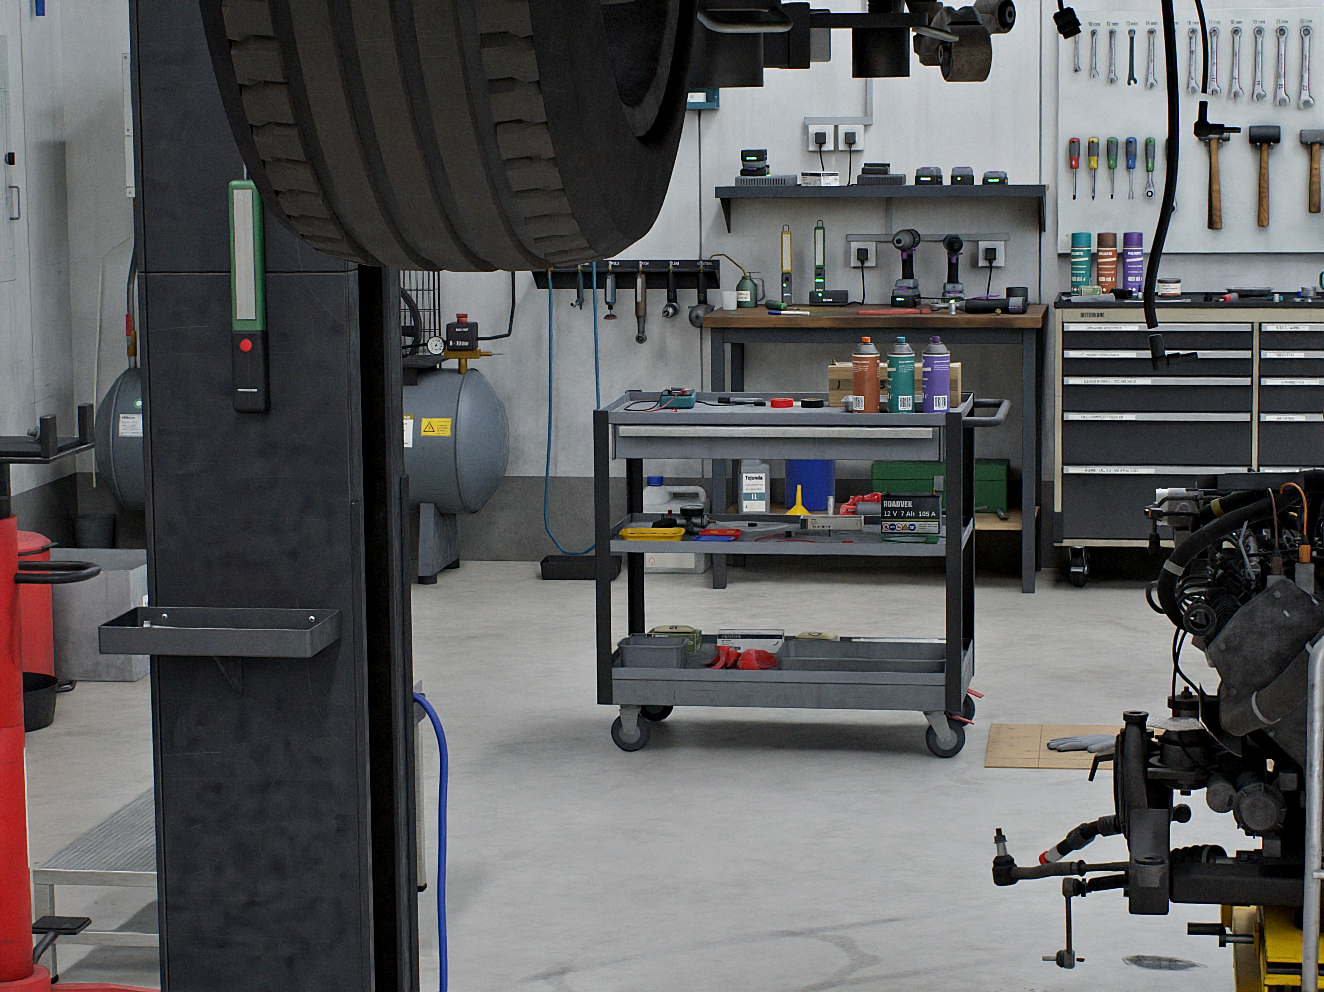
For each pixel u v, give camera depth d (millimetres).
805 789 7753
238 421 4256
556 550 11355
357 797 4297
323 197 2166
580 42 2062
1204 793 7659
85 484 11603
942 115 10943
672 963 6266
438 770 8012
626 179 2219
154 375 4267
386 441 4467
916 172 10775
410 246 2242
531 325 11265
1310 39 10687
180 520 4287
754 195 10806
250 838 4328
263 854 4328
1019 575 10935
